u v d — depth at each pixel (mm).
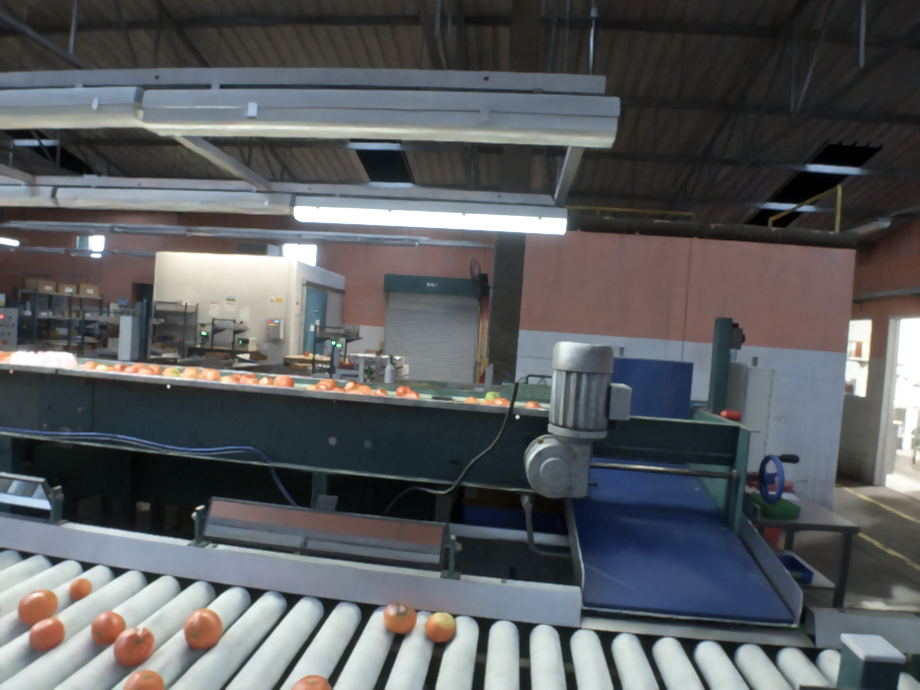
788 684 868
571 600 1030
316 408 1510
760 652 957
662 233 5000
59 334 12529
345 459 1505
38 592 896
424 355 14785
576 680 966
